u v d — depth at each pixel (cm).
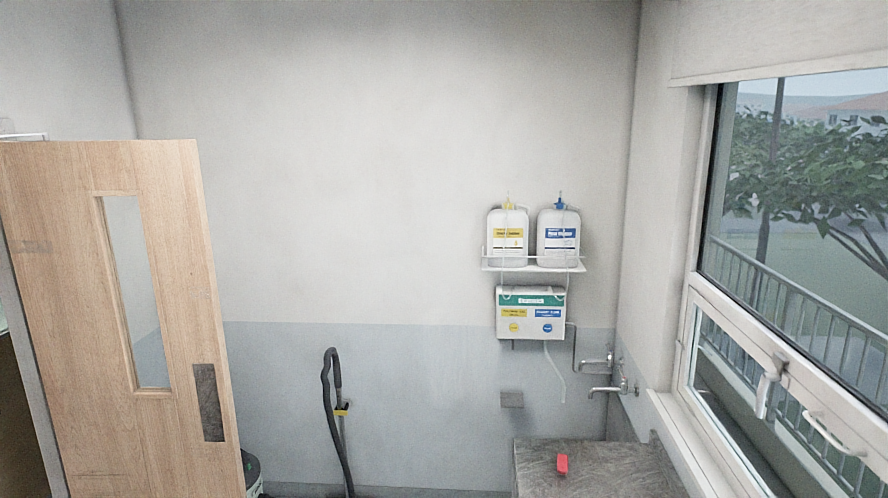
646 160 196.9
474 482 271.9
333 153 231.3
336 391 254.1
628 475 171.6
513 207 221.0
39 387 191.7
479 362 253.0
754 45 109.6
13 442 235.1
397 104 223.3
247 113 229.7
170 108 231.9
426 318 249.1
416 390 260.1
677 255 170.3
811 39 90.4
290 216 240.9
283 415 270.5
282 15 217.4
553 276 238.2
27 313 179.0
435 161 228.5
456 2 210.6
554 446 186.7
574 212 217.8
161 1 219.9
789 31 97.0
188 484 195.3
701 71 136.4
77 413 189.0
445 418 263.0
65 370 184.4
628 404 220.2
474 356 252.4
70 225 169.6
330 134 229.1
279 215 241.2
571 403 254.9
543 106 218.6
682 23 149.9
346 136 228.8
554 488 166.3
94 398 187.0
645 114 198.4
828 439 93.8
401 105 223.3
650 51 192.8
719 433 147.7
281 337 258.3
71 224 169.5
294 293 251.3
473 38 213.7
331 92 224.2
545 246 219.2
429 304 247.0
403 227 237.8
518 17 210.2
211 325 177.0
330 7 215.0
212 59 224.7
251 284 251.9
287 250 245.6
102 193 165.9
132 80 230.0
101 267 172.8
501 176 227.9
